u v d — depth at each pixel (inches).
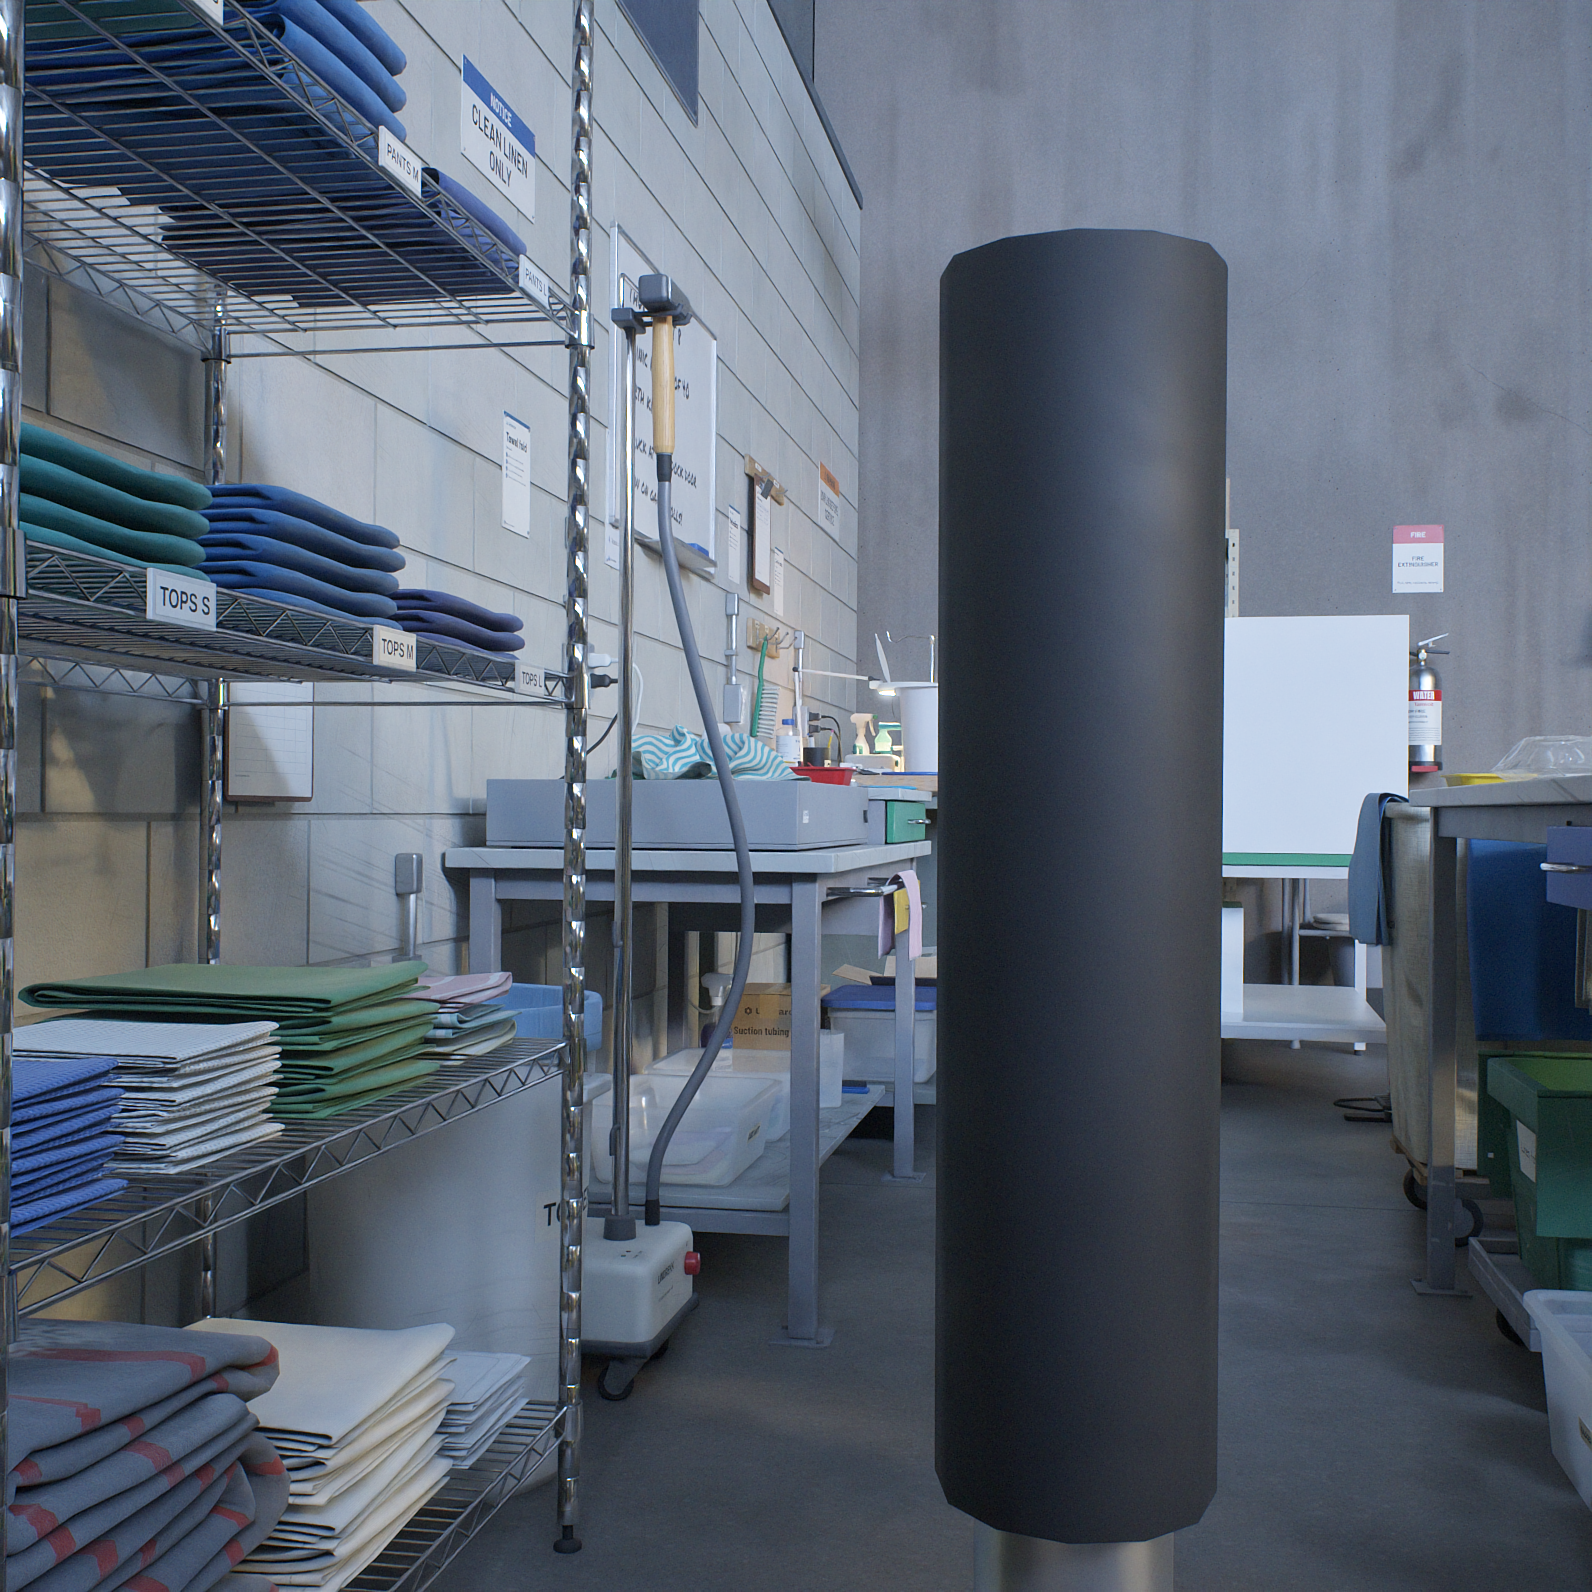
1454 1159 122.05
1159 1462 7.15
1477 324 266.44
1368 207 269.42
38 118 56.73
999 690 7.13
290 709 88.75
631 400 102.52
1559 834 83.34
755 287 205.28
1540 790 85.14
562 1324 78.34
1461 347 266.81
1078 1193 7.06
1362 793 199.13
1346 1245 135.42
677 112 169.78
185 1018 62.25
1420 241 268.02
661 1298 99.15
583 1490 85.29
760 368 208.35
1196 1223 7.24
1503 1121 109.04
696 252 178.20
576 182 78.72
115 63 57.28
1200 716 7.18
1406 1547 79.50
